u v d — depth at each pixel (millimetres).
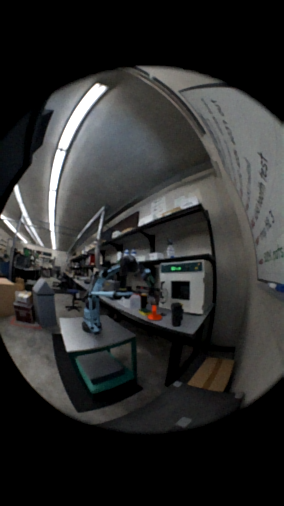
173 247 1646
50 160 910
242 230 852
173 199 1800
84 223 3665
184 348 1041
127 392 316
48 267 7142
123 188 2089
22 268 2045
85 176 1591
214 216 1255
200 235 1371
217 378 223
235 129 98
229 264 1041
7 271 1429
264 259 295
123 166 1505
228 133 155
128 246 2469
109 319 836
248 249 693
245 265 895
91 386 247
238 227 1008
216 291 1013
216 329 932
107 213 3098
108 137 893
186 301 760
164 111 514
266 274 267
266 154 63
